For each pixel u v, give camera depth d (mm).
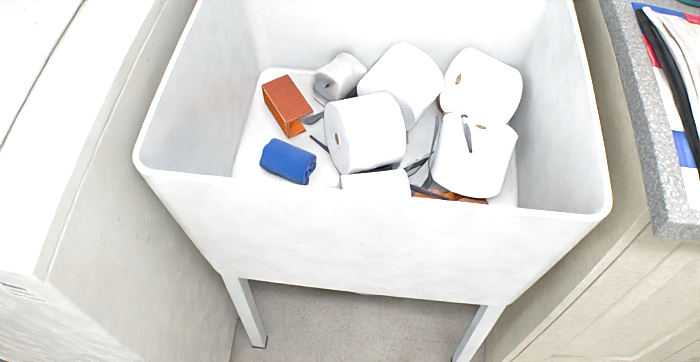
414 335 1364
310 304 1410
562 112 762
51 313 617
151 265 784
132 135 682
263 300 1416
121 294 687
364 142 869
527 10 908
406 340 1357
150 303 789
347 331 1371
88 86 603
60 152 552
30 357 1047
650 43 651
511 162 982
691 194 525
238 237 732
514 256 675
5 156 550
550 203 770
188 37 730
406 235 656
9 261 481
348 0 947
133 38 648
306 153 932
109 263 648
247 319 1144
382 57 974
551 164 786
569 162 714
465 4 920
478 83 903
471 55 937
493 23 944
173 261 876
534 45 935
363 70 1021
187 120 757
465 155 843
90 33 654
